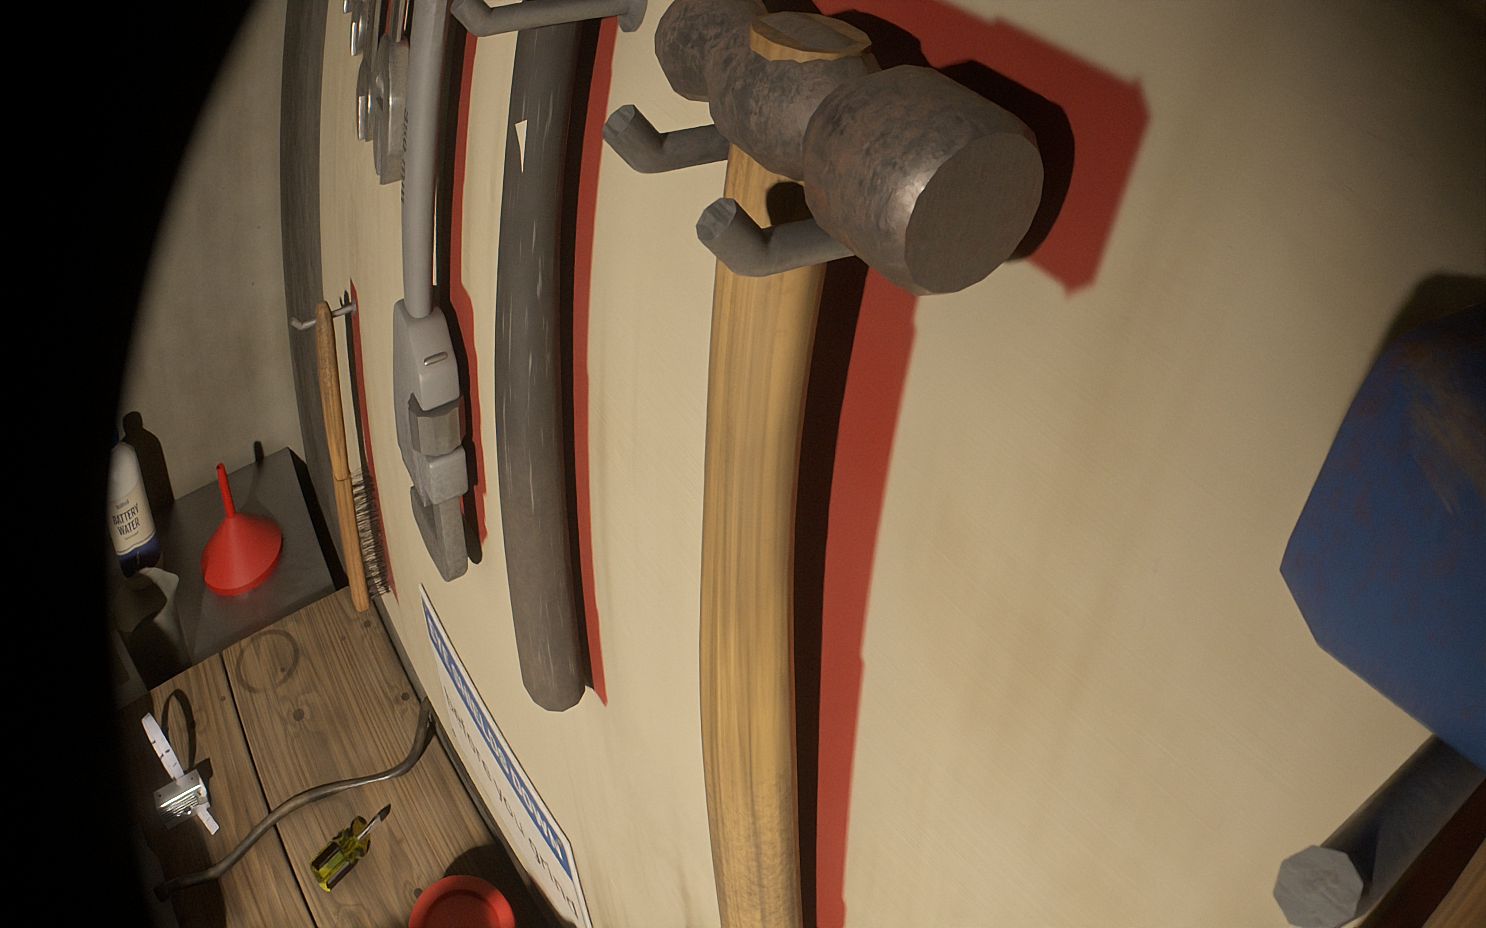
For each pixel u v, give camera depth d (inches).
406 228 12.70
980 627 8.81
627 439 11.49
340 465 22.63
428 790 31.99
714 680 9.18
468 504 17.08
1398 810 4.52
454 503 15.74
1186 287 6.62
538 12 7.72
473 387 14.88
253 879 24.46
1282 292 6.30
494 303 13.23
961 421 8.07
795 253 6.14
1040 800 9.24
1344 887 3.84
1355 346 6.20
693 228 9.28
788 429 7.75
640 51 8.97
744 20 6.28
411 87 11.23
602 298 10.85
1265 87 5.86
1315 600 4.77
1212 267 6.47
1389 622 4.57
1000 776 9.43
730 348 7.11
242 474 40.28
